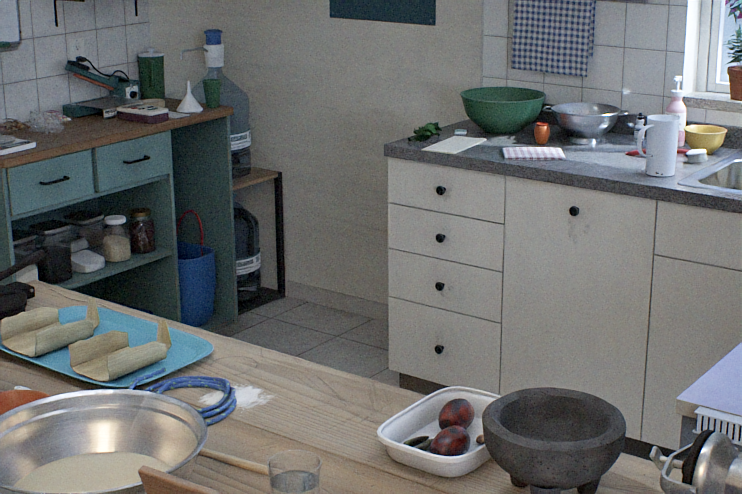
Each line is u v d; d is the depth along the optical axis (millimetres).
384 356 4539
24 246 4346
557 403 1739
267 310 5028
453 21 4351
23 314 2267
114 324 2365
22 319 2267
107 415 1789
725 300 3333
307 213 5014
